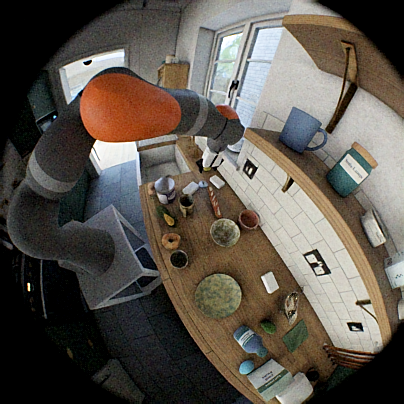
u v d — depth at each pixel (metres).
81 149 0.129
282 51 0.194
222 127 0.325
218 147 0.481
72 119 0.086
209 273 0.486
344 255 0.268
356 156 0.125
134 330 0.615
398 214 0.093
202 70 0.757
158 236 0.538
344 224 0.132
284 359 0.214
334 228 0.150
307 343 0.257
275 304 0.423
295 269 0.503
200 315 0.361
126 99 0.093
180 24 0.451
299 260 0.473
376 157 0.135
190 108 0.214
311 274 0.413
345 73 0.067
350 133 0.182
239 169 0.706
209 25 0.326
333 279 0.306
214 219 0.664
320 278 0.367
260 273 0.520
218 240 0.583
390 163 0.100
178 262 0.484
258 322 0.363
